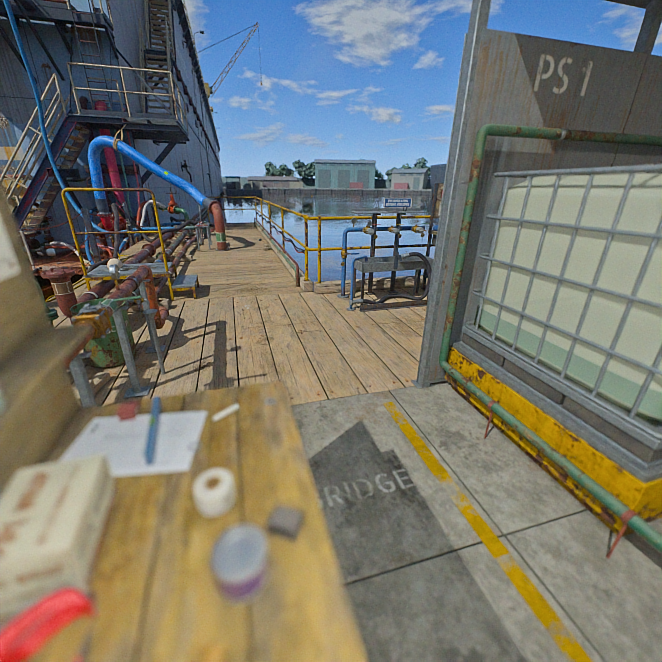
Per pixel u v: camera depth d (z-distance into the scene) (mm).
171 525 616
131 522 620
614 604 1242
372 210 4407
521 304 1856
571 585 1300
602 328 1454
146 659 441
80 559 504
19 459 674
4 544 481
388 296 4588
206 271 5984
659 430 1333
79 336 762
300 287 5098
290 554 570
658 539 1196
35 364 638
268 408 943
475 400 2213
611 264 1394
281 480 713
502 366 2034
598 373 1489
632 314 1338
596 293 1464
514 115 1924
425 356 2475
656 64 2043
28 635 456
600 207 1413
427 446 1990
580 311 1540
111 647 453
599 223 1423
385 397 2450
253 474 727
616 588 1291
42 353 680
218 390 1024
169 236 8750
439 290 2261
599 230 1398
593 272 1467
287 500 667
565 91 1952
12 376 598
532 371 1800
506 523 1538
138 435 835
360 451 1946
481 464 1866
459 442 2025
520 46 1785
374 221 4434
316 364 2895
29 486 574
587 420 1543
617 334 1383
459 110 1870
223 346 3200
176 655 446
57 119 9163
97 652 448
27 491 564
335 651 451
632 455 1372
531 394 1808
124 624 476
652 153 2296
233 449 795
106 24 8655
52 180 9638
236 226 12622
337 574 541
